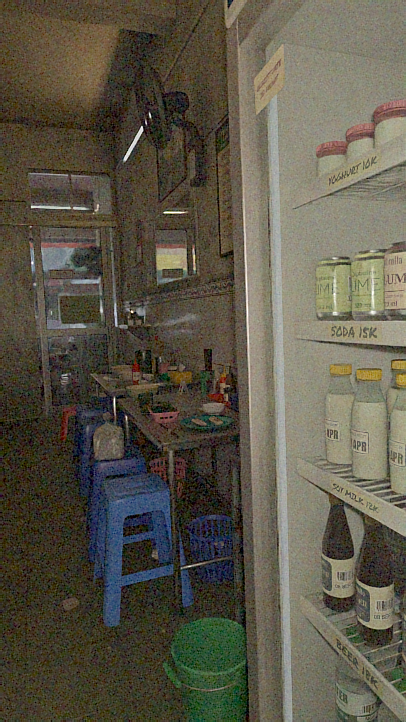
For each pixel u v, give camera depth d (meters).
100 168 5.376
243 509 0.930
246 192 0.832
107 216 5.444
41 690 1.410
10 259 5.177
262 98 0.769
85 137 5.294
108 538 1.714
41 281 5.266
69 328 5.415
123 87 4.348
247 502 0.908
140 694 1.381
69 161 5.259
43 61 3.855
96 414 3.417
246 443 0.893
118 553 1.707
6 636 1.659
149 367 3.527
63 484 3.160
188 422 1.878
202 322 2.965
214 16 2.447
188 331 3.251
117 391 2.860
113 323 5.566
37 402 5.391
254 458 0.880
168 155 3.371
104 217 5.434
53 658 1.541
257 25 0.746
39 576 2.039
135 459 2.208
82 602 1.839
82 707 1.342
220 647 1.383
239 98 0.816
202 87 2.677
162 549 2.093
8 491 3.073
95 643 1.604
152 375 3.210
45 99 4.521
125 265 5.208
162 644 1.586
